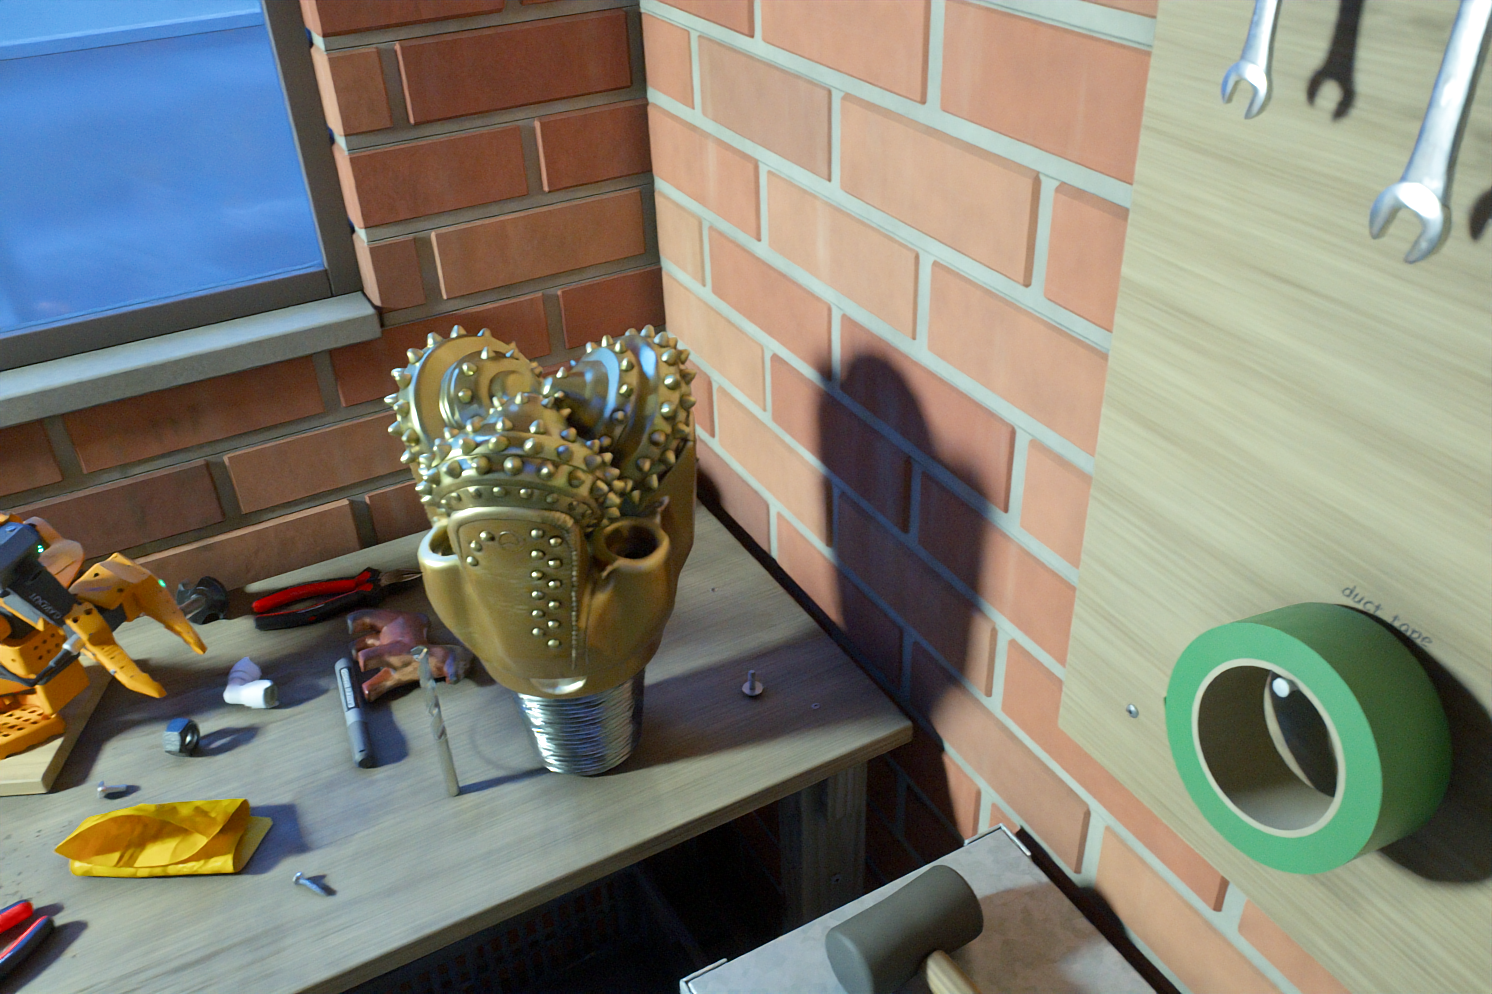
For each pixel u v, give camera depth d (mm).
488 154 1145
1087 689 774
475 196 1158
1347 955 639
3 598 900
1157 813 748
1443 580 522
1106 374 717
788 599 1168
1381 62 478
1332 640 534
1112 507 701
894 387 933
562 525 774
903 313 892
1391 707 517
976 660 942
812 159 942
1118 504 695
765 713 1039
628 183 1230
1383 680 523
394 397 854
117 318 1093
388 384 1205
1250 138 543
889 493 985
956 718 998
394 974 1388
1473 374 483
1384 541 543
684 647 1115
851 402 1006
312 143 1103
